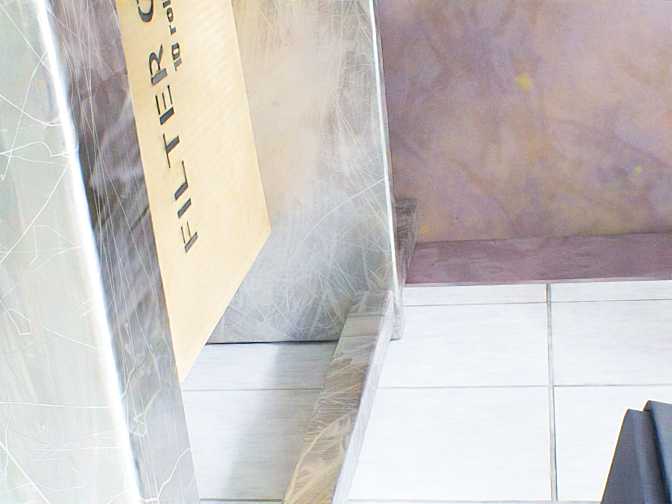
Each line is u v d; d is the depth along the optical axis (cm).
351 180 88.7
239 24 85.5
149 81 66.1
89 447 21.9
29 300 20.9
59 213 20.2
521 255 107.7
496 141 108.9
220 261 77.3
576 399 82.0
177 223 69.4
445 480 74.0
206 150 75.8
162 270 66.4
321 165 88.6
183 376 68.2
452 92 107.8
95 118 20.7
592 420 79.1
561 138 107.8
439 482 73.8
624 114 106.0
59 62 19.3
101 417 21.6
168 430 24.0
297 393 87.1
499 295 100.3
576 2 102.9
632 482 11.3
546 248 108.7
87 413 21.6
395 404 84.0
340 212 89.9
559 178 109.2
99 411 21.6
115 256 21.4
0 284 20.9
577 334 91.7
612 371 85.4
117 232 21.6
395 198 112.6
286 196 90.1
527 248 109.2
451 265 107.1
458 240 112.9
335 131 87.4
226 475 77.2
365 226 90.0
